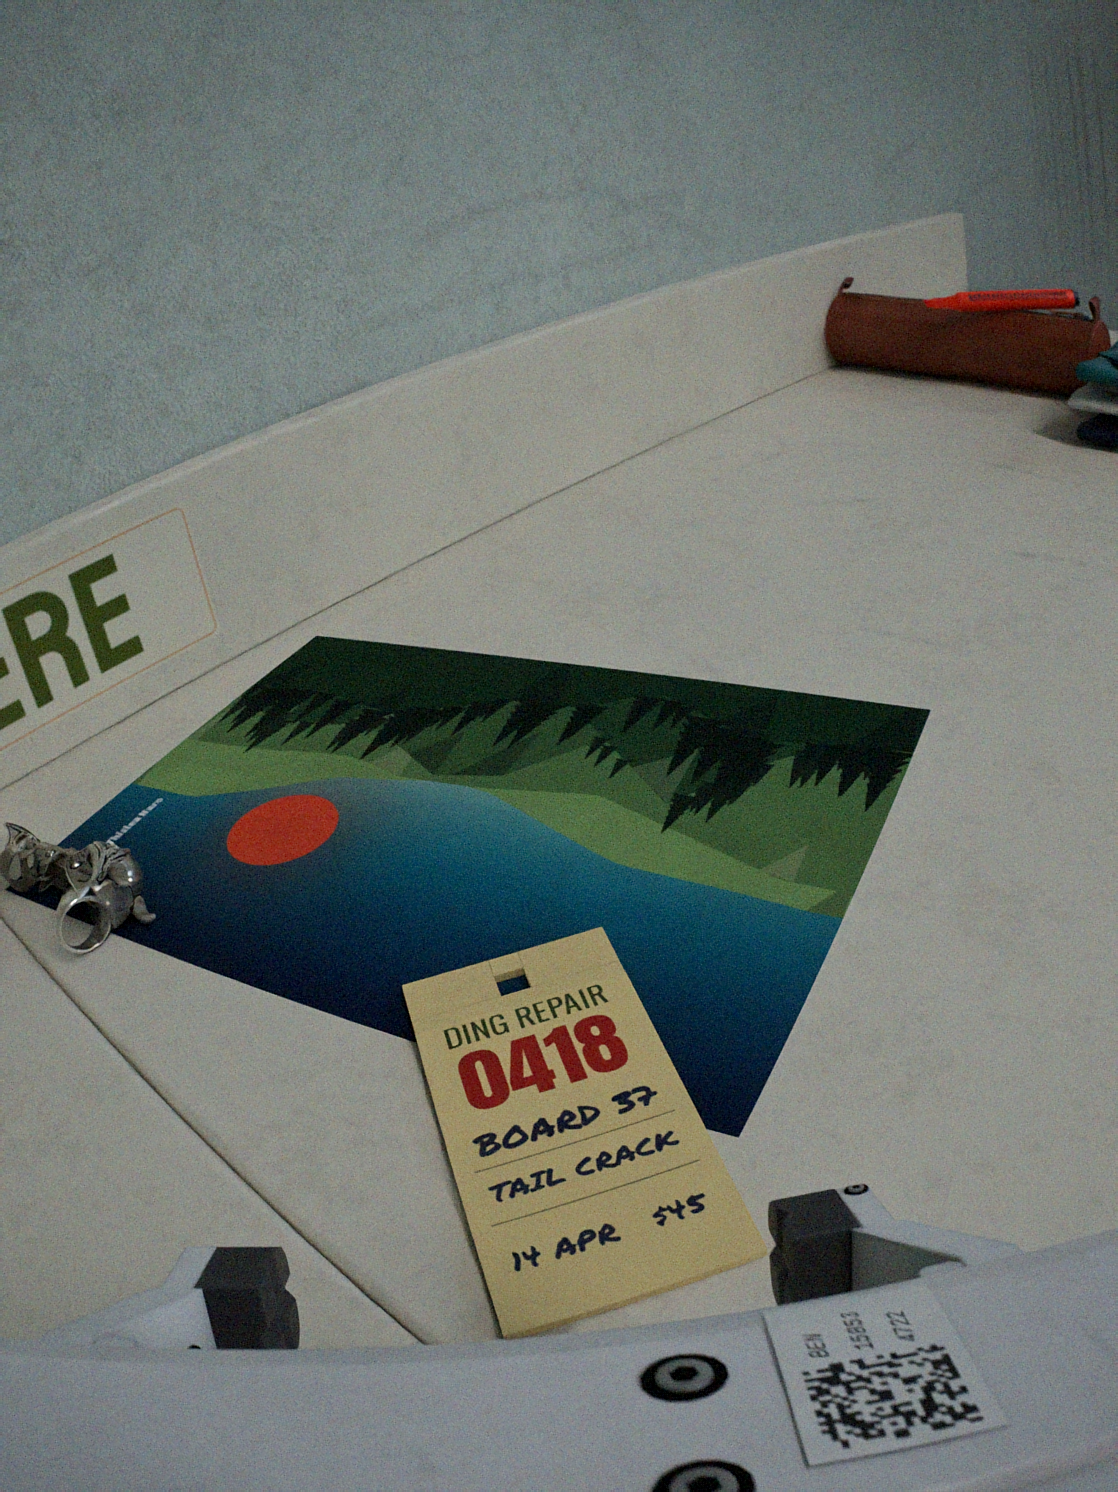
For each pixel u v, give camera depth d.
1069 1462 0.071
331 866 0.394
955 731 0.403
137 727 0.510
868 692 0.435
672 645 0.493
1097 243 1.276
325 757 0.458
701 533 0.594
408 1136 0.287
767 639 0.484
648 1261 0.239
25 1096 0.316
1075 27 1.107
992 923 0.316
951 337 0.757
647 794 0.401
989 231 1.038
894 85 0.849
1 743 0.474
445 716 0.471
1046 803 0.358
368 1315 0.241
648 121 0.664
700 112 0.694
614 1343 0.103
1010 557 0.519
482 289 0.616
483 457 0.630
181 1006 0.343
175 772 0.468
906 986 0.303
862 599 0.503
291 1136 0.292
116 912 0.377
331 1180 0.278
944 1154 0.252
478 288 0.614
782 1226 0.149
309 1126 0.295
